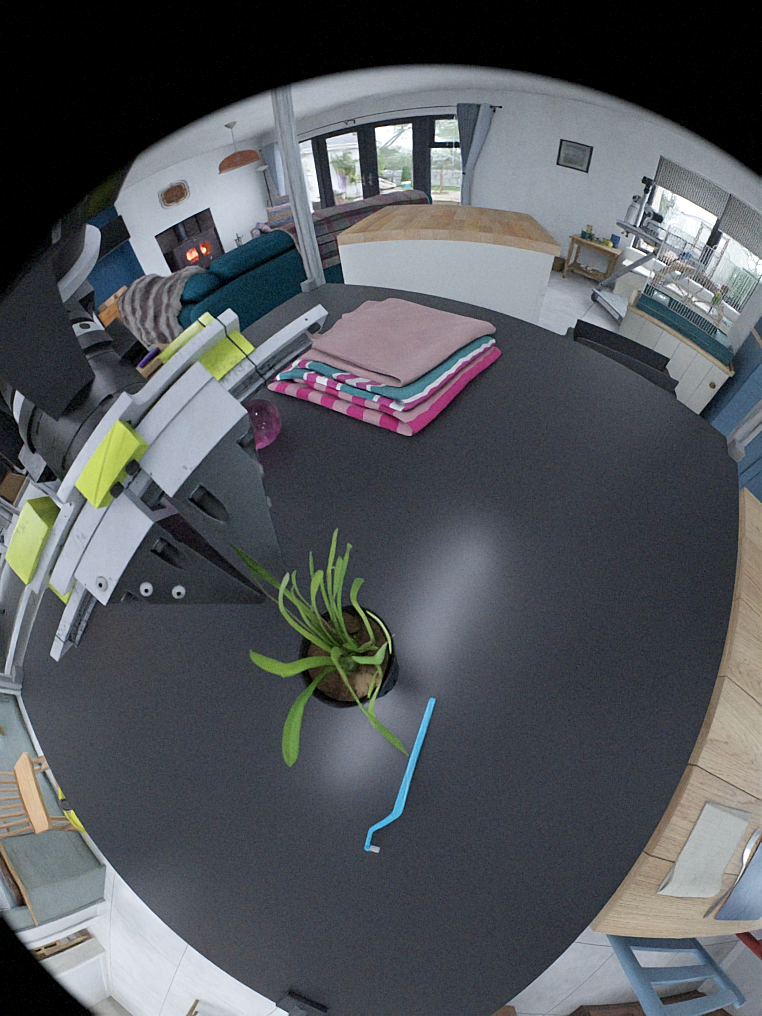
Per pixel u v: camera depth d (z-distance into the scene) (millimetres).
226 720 285
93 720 271
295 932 218
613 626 313
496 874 247
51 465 56
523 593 322
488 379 406
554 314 1787
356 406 373
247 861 243
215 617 313
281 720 287
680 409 415
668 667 301
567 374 418
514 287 672
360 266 624
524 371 414
